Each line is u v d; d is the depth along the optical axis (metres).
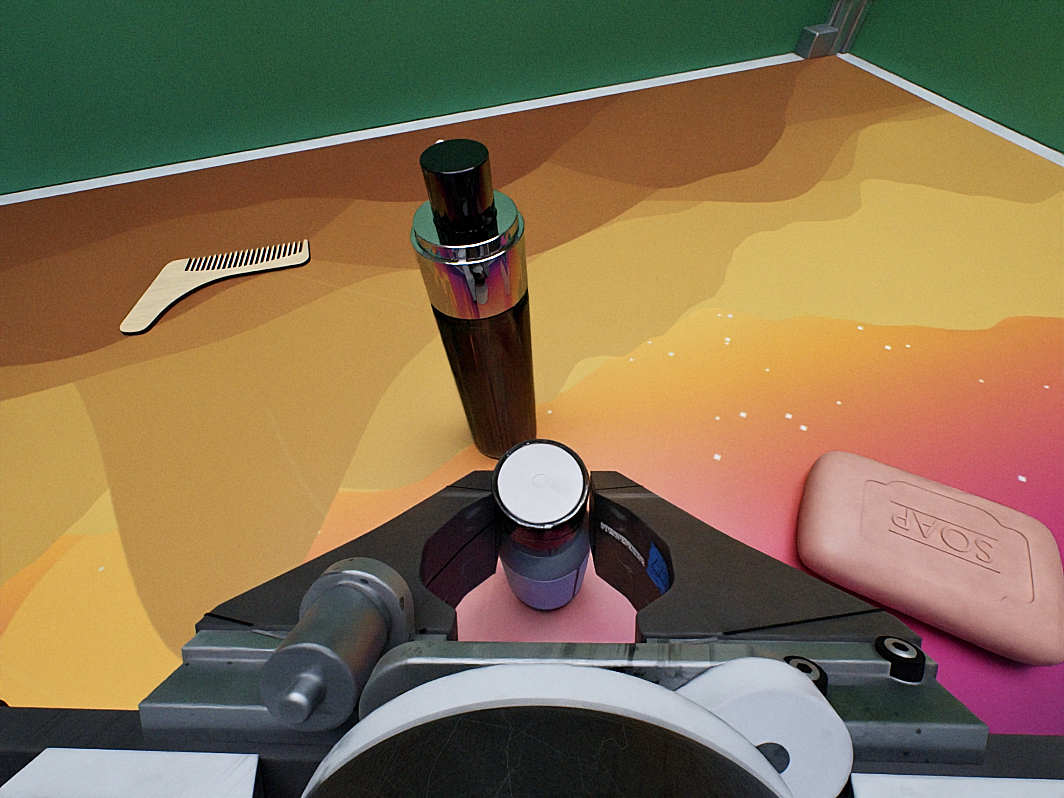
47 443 0.263
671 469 0.231
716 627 0.068
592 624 0.191
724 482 0.226
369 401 0.268
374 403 0.267
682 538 0.097
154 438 0.261
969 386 0.252
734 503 0.219
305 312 0.318
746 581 0.080
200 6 0.383
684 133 0.444
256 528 0.225
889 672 0.062
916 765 0.055
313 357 0.292
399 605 0.063
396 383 0.275
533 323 0.299
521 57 0.478
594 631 0.189
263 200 0.412
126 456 0.254
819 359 0.269
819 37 0.520
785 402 0.252
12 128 0.411
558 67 0.495
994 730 0.164
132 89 0.413
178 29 0.390
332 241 0.368
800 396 0.254
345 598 0.060
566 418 0.253
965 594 0.166
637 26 0.485
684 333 0.287
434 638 0.067
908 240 0.329
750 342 0.279
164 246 0.377
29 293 0.349
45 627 0.202
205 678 0.063
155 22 0.383
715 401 0.255
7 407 0.281
